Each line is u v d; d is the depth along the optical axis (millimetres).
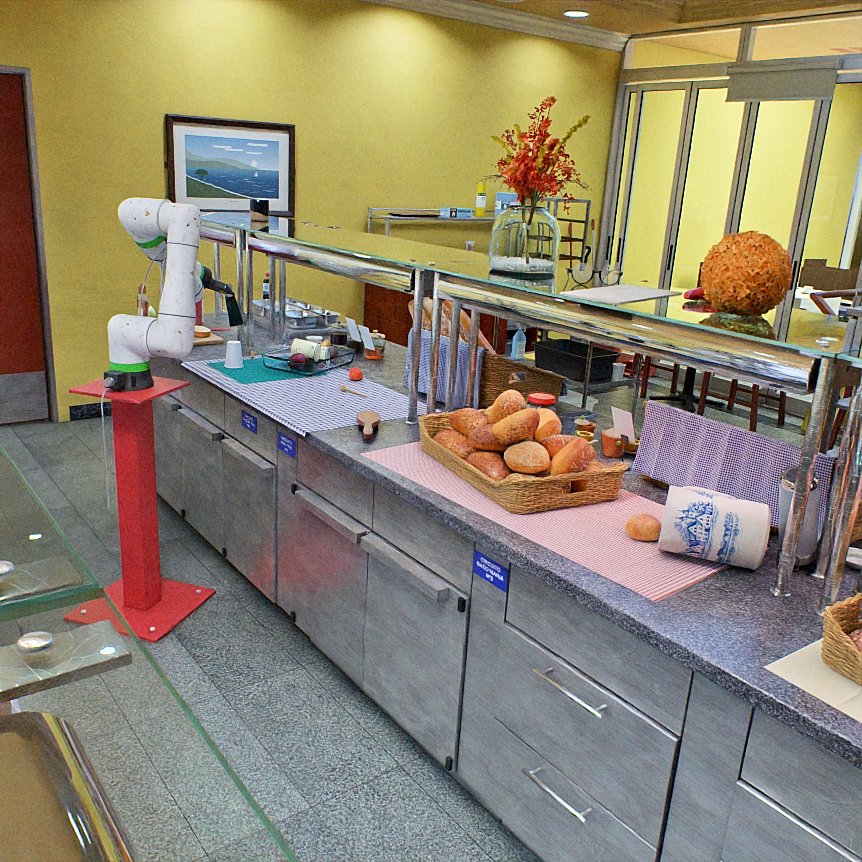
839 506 1790
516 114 6816
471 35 6343
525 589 1942
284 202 5792
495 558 2016
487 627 2080
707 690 1560
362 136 6024
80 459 4682
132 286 5332
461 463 2264
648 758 1688
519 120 6852
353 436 2604
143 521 3052
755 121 6438
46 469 4509
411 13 5986
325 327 4126
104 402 5428
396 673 2445
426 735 2359
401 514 2326
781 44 7238
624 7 6192
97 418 5408
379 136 6108
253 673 2838
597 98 7307
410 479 2272
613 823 1796
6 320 4993
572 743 1867
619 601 1686
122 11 4855
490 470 2216
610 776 1783
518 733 2019
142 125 5097
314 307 4340
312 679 2824
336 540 2629
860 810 1346
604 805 1811
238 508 3237
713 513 1815
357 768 2421
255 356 3564
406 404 2985
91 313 5225
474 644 2134
